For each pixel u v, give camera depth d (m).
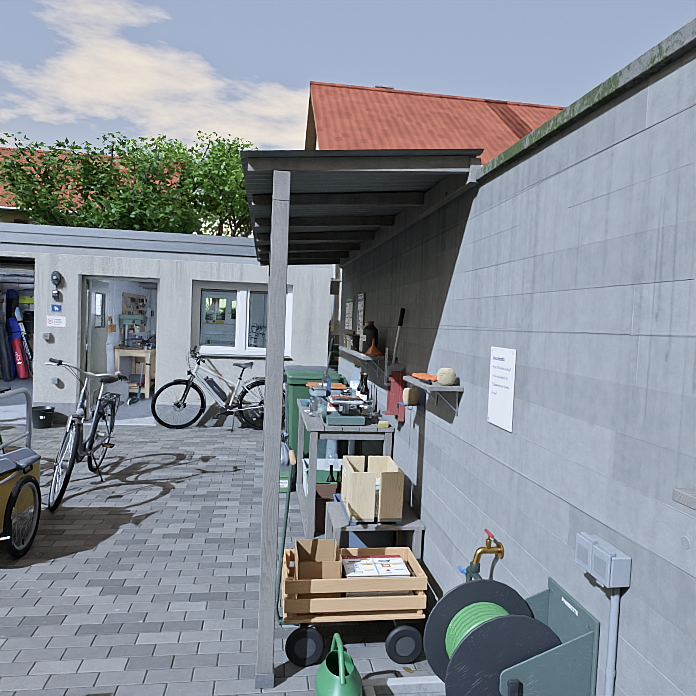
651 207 1.343
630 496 1.384
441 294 2.937
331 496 4.256
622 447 1.421
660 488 1.281
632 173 1.419
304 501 4.577
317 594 2.612
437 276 3.017
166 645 2.692
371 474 3.035
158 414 7.870
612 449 1.461
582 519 1.585
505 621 1.470
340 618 2.594
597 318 1.547
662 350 1.290
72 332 7.655
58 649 2.626
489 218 2.330
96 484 5.132
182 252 7.807
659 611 1.270
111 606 3.026
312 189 2.953
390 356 3.934
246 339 8.102
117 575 3.383
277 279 2.333
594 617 1.503
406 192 3.132
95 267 7.654
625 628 1.386
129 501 4.705
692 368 1.198
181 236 7.763
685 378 1.217
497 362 2.182
